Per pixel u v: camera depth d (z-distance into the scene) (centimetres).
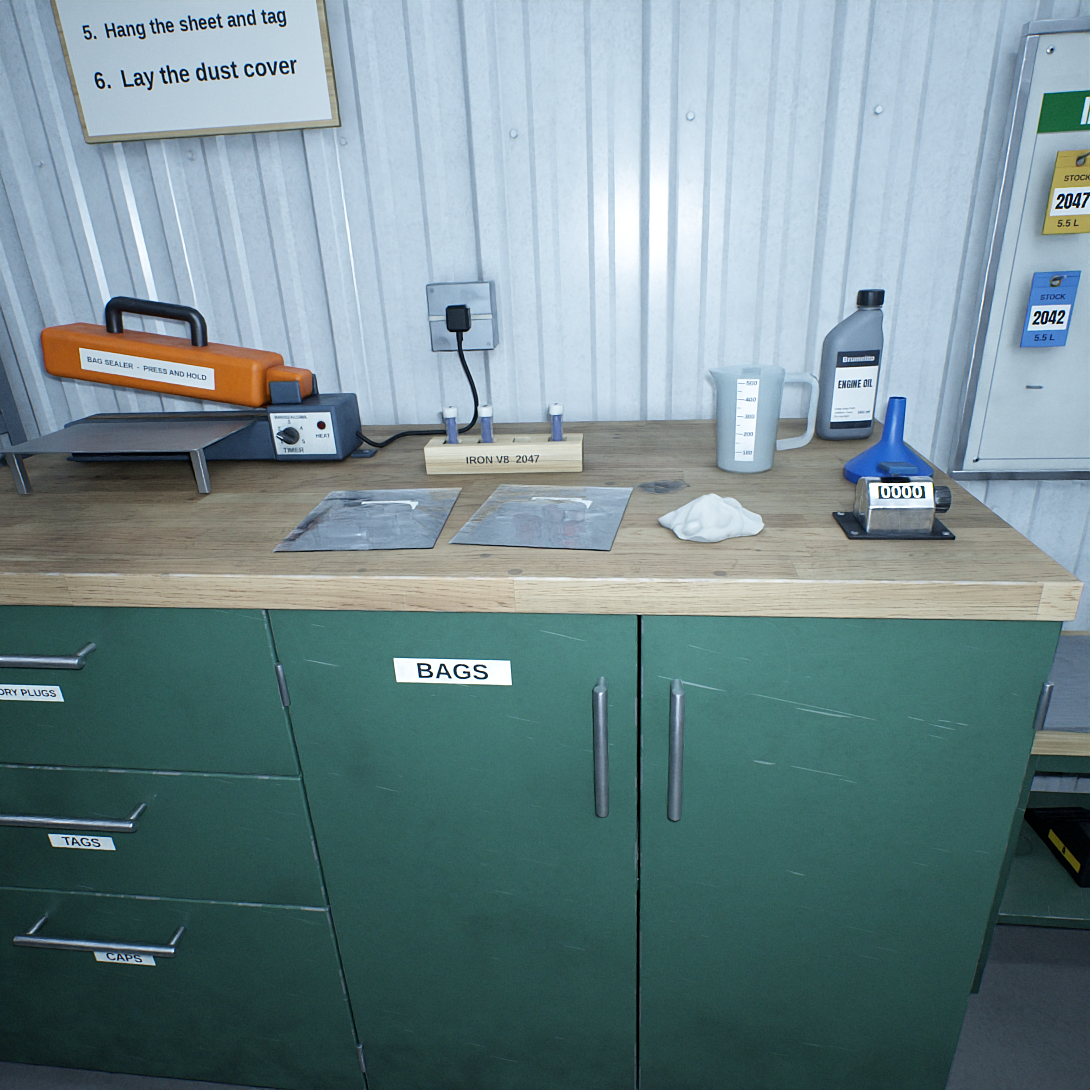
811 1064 92.1
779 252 115.0
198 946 97.0
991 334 113.0
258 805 86.2
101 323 132.1
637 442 112.5
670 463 101.6
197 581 73.8
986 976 126.9
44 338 106.7
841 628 69.0
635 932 87.0
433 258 121.3
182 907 94.5
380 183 117.8
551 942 89.2
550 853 83.8
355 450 115.6
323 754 82.1
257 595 73.7
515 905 87.5
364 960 94.3
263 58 110.6
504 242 118.9
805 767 75.4
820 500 85.3
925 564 68.3
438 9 108.5
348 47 111.7
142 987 101.7
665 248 115.4
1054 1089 110.1
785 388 123.4
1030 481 123.9
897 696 71.1
